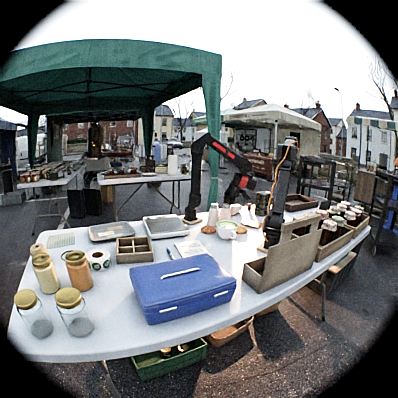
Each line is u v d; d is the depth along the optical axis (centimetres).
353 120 306.6
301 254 59.6
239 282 61.7
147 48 170.7
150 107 472.6
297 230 84.4
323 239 80.2
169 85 350.0
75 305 34.0
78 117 678.9
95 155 507.7
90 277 53.9
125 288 56.3
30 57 116.7
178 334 41.3
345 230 86.4
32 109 339.9
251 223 108.4
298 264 60.6
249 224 107.1
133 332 40.4
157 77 326.3
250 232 99.0
